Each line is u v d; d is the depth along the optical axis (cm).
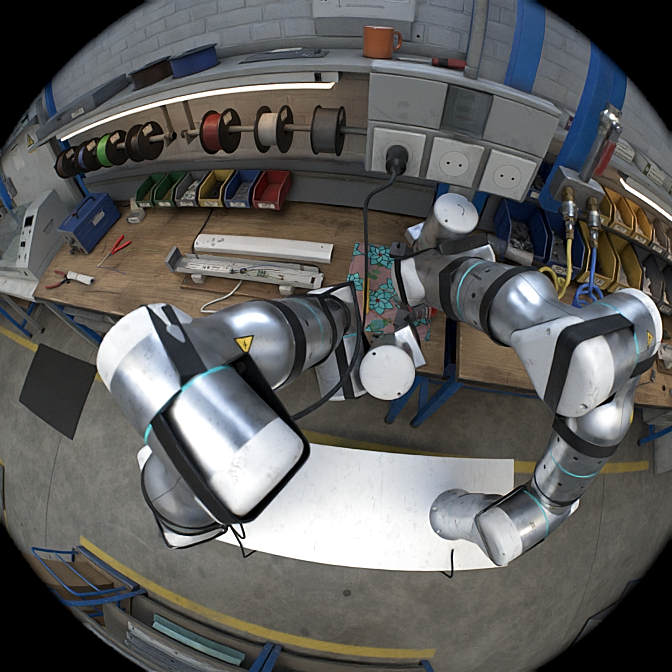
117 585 107.2
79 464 150.9
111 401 174.0
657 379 84.1
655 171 49.5
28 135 78.4
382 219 120.5
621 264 95.5
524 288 31.4
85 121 66.3
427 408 136.3
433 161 44.9
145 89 61.0
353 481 83.9
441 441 164.6
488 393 177.3
